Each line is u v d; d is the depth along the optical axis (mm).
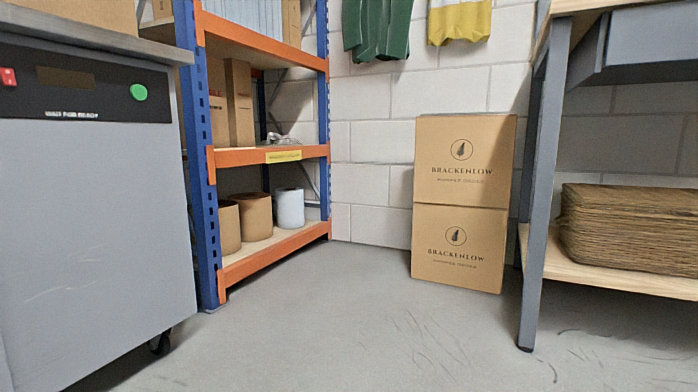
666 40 681
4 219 551
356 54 1579
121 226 723
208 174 1077
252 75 1812
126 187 727
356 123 1738
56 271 622
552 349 938
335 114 1778
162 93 782
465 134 1205
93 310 685
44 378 618
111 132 690
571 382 813
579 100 1323
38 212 591
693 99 1184
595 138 1323
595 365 873
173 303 857
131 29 831
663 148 1242
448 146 1236
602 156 1323
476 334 1010
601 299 1221
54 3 690
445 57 1501
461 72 1484
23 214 572
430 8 1428
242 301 1214
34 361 602
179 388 798
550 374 841
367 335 1006
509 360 893
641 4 691
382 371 853
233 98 1364
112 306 719
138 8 1066
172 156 822
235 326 1056
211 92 1250
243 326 1056
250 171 1918
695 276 868
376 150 1717
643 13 689
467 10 1365
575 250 982
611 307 1165
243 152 1212
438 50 1511
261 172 2010
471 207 1246
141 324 782
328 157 1807
